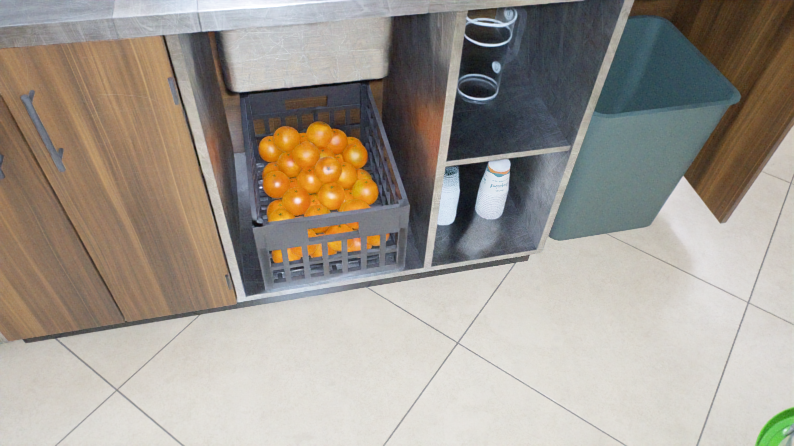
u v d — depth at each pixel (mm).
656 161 1599
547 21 1381
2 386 1429
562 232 1770
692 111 1472
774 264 1782
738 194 1658
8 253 1171
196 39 1212
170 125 1036
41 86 929
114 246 1223
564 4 1294
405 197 1403
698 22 1713
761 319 1650
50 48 888
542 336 1584
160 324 1559
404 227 1441
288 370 1488
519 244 1637
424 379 1488
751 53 1544
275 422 1400
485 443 1388
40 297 1287
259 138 1756
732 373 1536
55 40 871
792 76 1434
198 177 1137
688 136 1546
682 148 1580
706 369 1540
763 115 1535
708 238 1839
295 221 1340
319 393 1452
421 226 1524
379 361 1516
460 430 1406
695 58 1613
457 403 1450
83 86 945
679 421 1444
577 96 1296
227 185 1433
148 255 1266
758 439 1123
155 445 1353
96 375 1458
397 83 1560
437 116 1232
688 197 1955
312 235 1481
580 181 1595
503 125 1394
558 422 1430
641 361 1547
